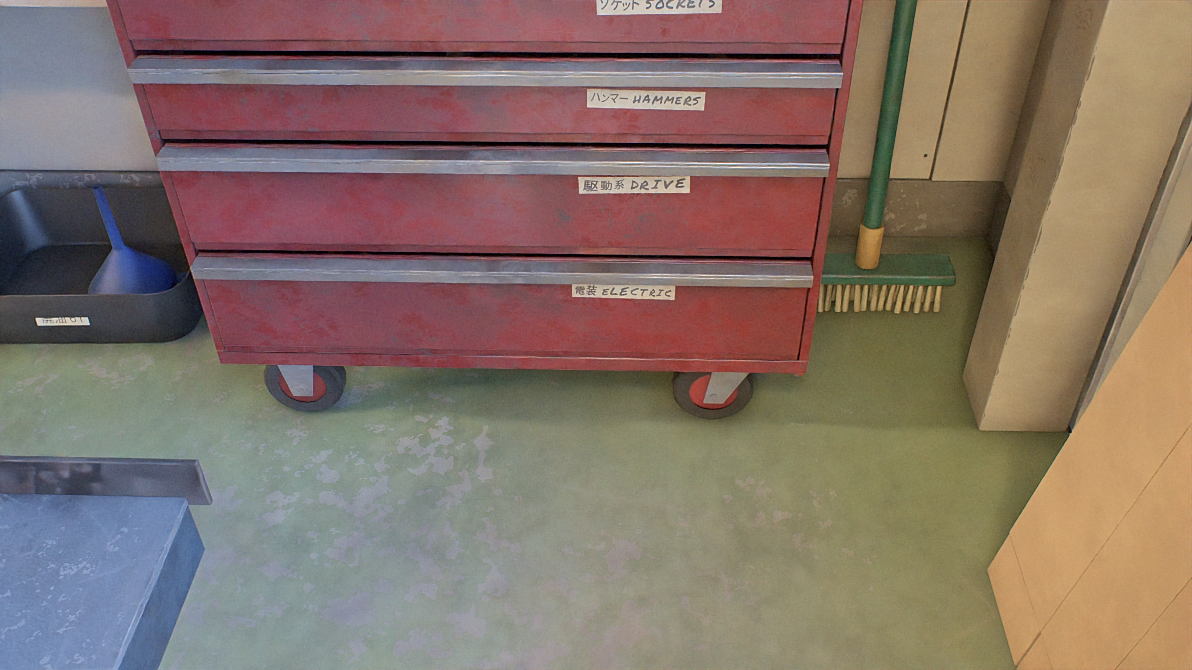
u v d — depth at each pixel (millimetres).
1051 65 1125
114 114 1583
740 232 1111
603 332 1204
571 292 1169
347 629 1137
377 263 1145
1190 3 986
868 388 1408
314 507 1265
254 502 1272
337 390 1355
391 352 1241
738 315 1181
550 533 1231
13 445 1348
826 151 1065
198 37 994
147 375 1444
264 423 1372
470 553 1211
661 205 1093
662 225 1109
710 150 1055
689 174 1045
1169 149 1083
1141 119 1063
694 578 1181
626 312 1184
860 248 1486
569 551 1212
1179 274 910
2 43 1517
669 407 1385
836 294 1515
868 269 1495
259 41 999
